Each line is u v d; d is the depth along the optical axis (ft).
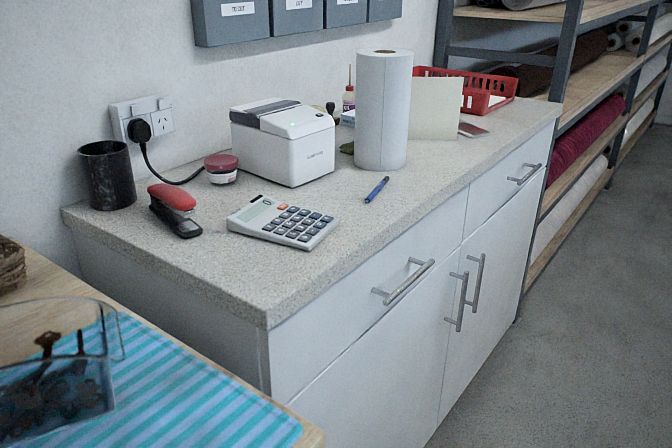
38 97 2.692
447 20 5.799
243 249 2.531
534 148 4.847
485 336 5.366
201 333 2.547
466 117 4.659
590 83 7.507
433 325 3.932
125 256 2.668
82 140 2.946
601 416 5.381
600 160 9.818
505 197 4.528
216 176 3.171
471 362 5.198
